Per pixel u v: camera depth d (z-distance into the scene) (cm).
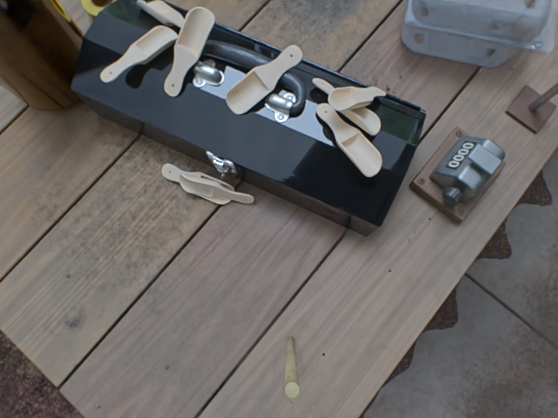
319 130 44.3
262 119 44.8
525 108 54.4
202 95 45.5
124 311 50.0
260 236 51.7
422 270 50.7
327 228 51.8
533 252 130.9
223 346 48.9
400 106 47.1
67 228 52.0
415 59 56.6
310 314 49.7
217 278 50.6
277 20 58.0
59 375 48.3
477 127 54.5
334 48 57.0
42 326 49.5
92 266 51.0
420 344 125.3
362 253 51.2
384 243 51.4
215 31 49.0
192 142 46.7
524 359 124.3
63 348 49.0
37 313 49.8
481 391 122.5
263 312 49.7
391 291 50.2
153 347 48.9
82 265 51.0
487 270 129.8
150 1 50.2
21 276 50.7
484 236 51.5
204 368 48.4
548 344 125.1
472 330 126.1
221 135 45.9
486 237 51.5
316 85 45.1
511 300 127.9
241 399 47.7
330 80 47.6
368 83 55.9
